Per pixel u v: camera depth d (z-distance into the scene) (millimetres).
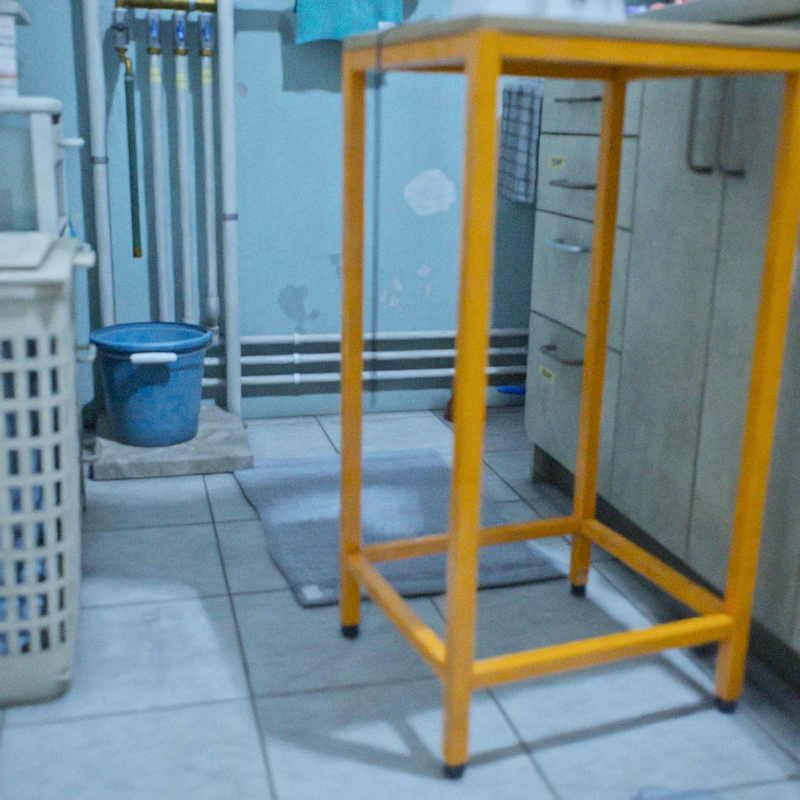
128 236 2348
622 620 1539
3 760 1173
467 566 1084
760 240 1277
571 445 1865
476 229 988
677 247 1471
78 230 2317
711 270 1388
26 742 1207
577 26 974
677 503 1505
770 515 1283
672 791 1144
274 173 2393
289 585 1630
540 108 2270
